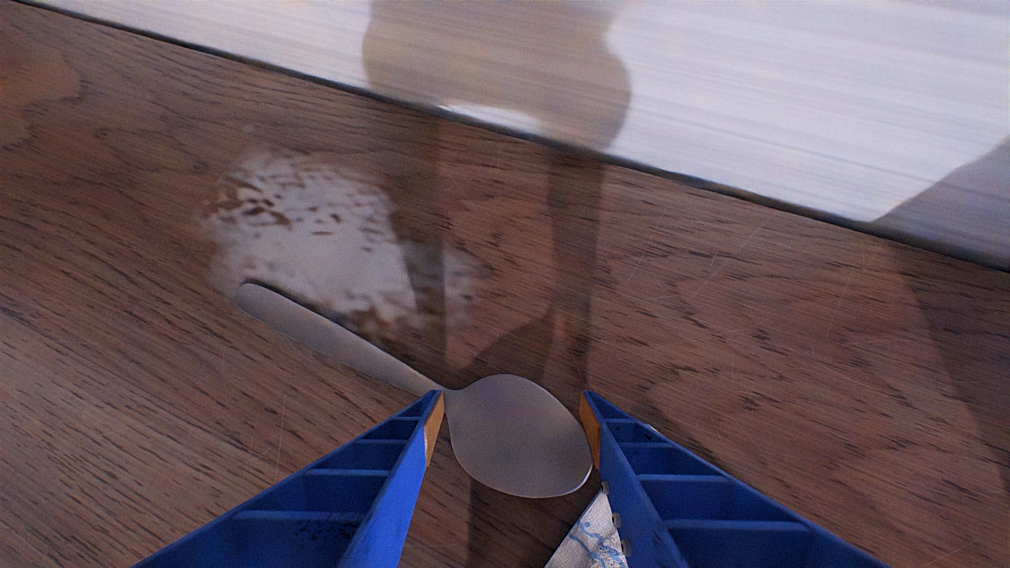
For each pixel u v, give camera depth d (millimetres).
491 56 189
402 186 208
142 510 150
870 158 159
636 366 161
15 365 179
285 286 186
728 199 191
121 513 150
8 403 172
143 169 225
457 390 158
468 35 184
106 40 281
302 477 93
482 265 185
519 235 190
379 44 211
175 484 153
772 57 141
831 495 138
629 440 122
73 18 296
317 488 93
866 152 157
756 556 74
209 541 74
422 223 197
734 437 147
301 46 238
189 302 187
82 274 198
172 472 155
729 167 190
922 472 139
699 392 155
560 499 143
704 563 75
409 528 142
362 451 108
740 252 179
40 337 184
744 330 164
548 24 164
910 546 130
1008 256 172
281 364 171
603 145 210
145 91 254
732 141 177
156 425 163
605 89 180
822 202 186
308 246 195
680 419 151
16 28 295
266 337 177
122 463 158
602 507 137
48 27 292
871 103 141
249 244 198
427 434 122
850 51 130
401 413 129
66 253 204
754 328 164
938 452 141
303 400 164
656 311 170
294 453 155
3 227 214
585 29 159
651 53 157
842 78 138
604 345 165
